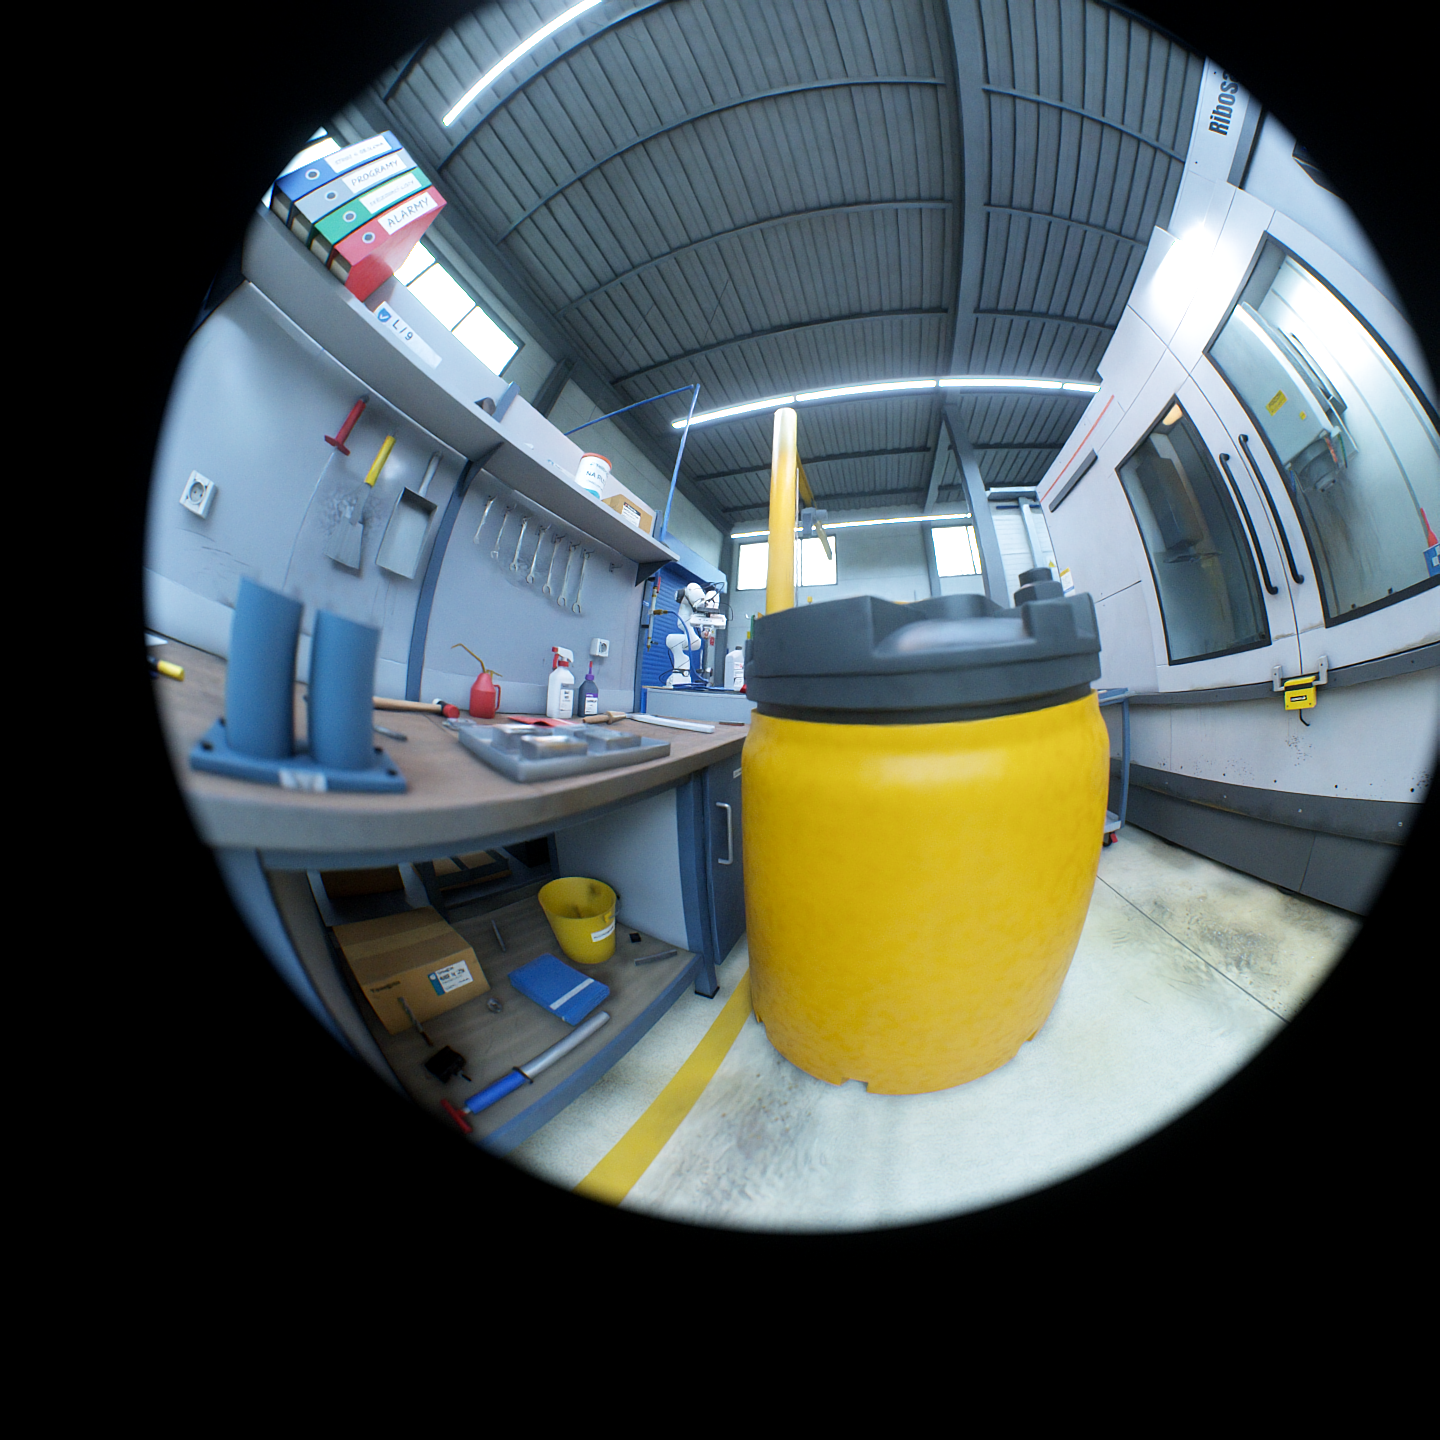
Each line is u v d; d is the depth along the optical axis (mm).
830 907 367
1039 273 2262
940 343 3539
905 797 387
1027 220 1690
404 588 452
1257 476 367
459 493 610
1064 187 1130
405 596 457
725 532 8072
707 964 505
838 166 1555
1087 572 1678
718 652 7292
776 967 377
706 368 4018
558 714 832
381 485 372
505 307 2056
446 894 326
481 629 689
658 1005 292
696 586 2144
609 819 697
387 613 398
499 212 1128
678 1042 244
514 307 2109
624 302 2860
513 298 2056
